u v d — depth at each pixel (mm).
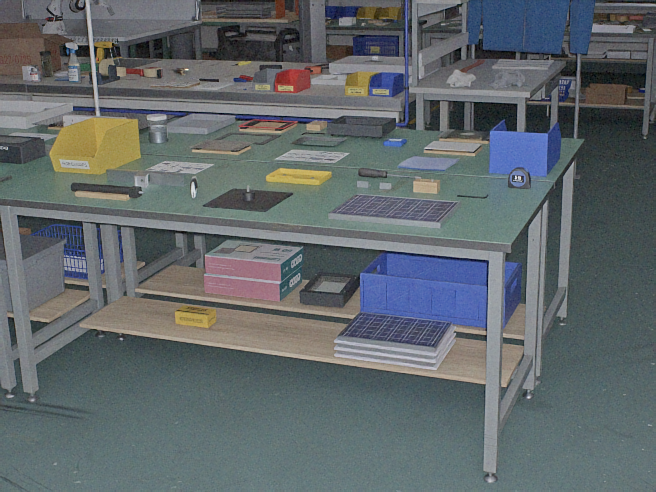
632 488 3055
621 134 7819
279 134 4305
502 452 3283
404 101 5600
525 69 5881
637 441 3324
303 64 6723
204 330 3834
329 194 3366
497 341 2961
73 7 8348
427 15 11316
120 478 3188
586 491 3048
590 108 8860
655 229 5502
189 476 3191
